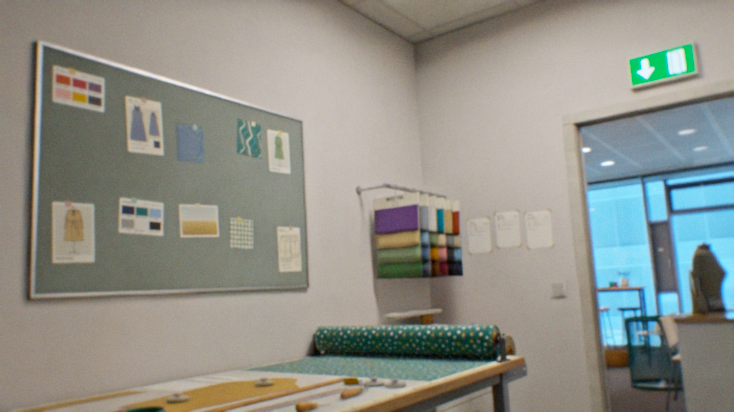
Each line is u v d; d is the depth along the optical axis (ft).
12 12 6.223
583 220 10.641
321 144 10.137
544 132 11.245
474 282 11.853
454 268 11.212
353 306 10.290
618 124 21.030
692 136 23.430
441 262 11.044
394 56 12.499
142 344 6.953
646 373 21.955
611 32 10.651
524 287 11.221
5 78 6.082
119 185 6.927
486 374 6.800
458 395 6.674
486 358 7.565
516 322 11.257
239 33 8.883
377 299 10.895
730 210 29.573
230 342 8.011
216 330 7.846
